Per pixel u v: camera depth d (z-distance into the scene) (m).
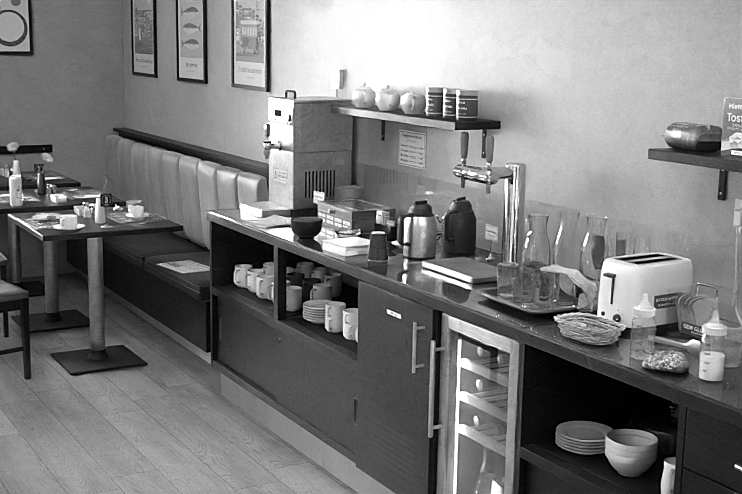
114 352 6.108
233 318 5.212
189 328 6.056
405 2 4.801
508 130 4.256
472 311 3.480
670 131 3.325
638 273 3.194
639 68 3.636
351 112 4.849
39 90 7.814
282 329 4.702
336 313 4.523
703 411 2.683
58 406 5.281
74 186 7.250
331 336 4.494
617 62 3.720
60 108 7.907
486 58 4.338
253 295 5.164
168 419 5.131
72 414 5.175
